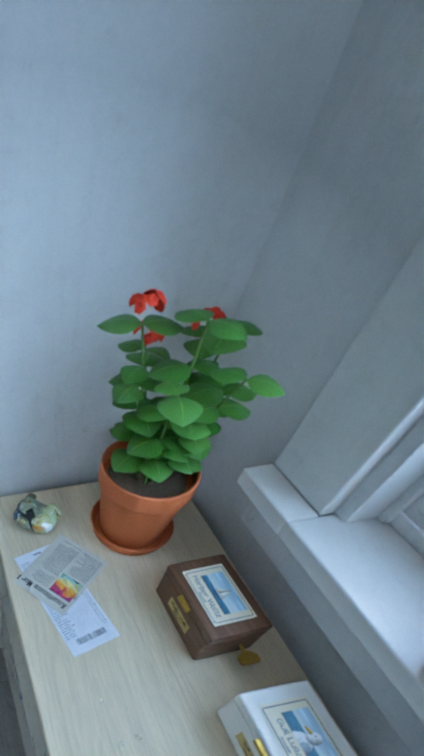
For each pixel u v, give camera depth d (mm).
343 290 415
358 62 368
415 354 348
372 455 398
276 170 442
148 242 474
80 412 642
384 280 377
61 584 616
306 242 445
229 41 361
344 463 427
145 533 604
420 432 369
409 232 352
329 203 414
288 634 567
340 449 428
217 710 502
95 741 486
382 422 383
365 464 407
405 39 333
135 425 471
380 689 430
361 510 441
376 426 389
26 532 679
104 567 632
